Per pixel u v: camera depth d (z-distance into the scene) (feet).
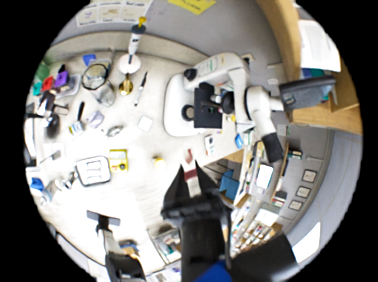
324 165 2.074
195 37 0.863
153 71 1.203
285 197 3.900
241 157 5.377
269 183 5.463
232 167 8.197
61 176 0.447
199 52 1.174
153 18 0.454
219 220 0.325
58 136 0.446
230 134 2.642
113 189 1.031
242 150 5.294
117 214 3.191
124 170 1.092
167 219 0.315
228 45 0.969
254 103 0.580
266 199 5.513
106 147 0.968
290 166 4.244
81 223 1.539
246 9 0.270
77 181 0.650
